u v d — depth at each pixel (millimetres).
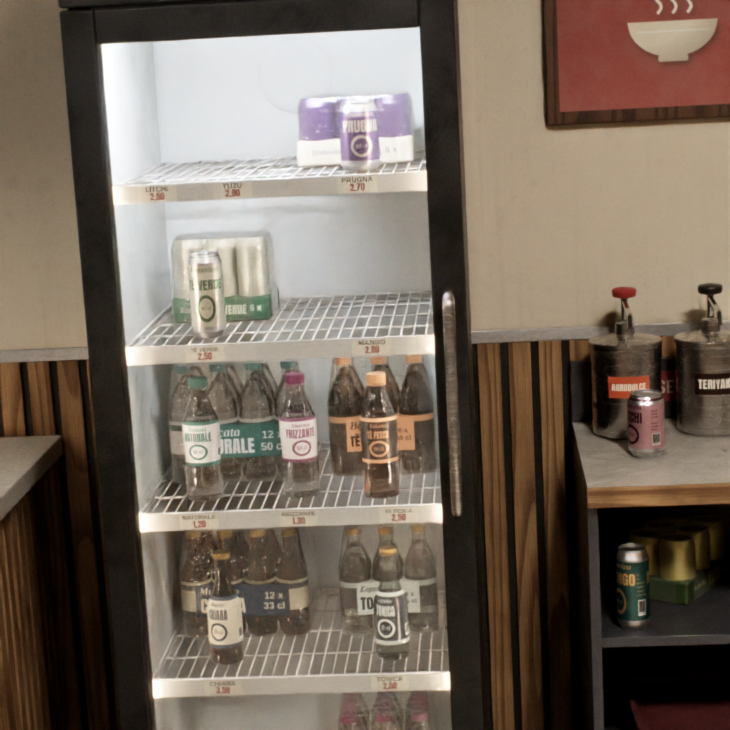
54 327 3521
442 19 2740
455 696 2957
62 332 3522
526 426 3497
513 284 3449
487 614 3590
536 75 3368
